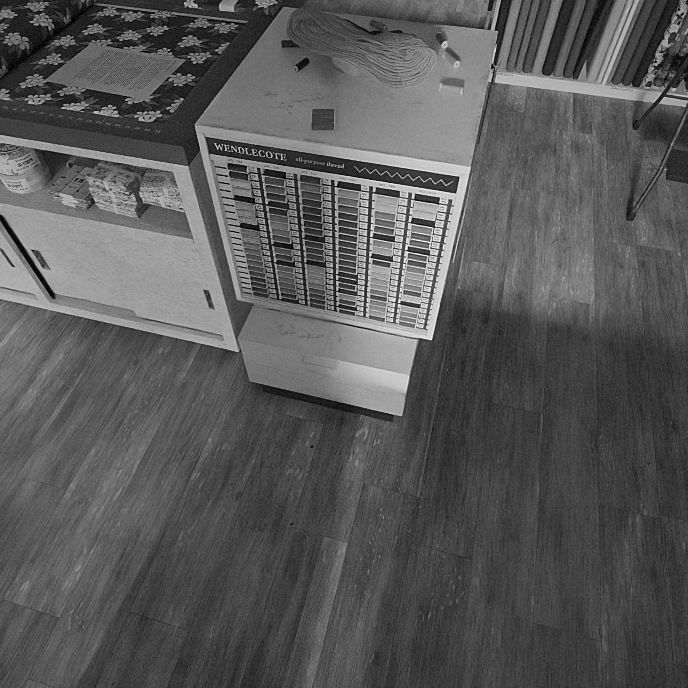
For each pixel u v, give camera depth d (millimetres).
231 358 1975
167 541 1586
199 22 1563
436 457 1740
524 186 2560
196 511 1639
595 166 2650
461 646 1421
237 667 1395
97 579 1524
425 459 1736
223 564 1547
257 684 1373
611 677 1379
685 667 1391
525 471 1710
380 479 1696
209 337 1861
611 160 2678
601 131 2828
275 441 1776
